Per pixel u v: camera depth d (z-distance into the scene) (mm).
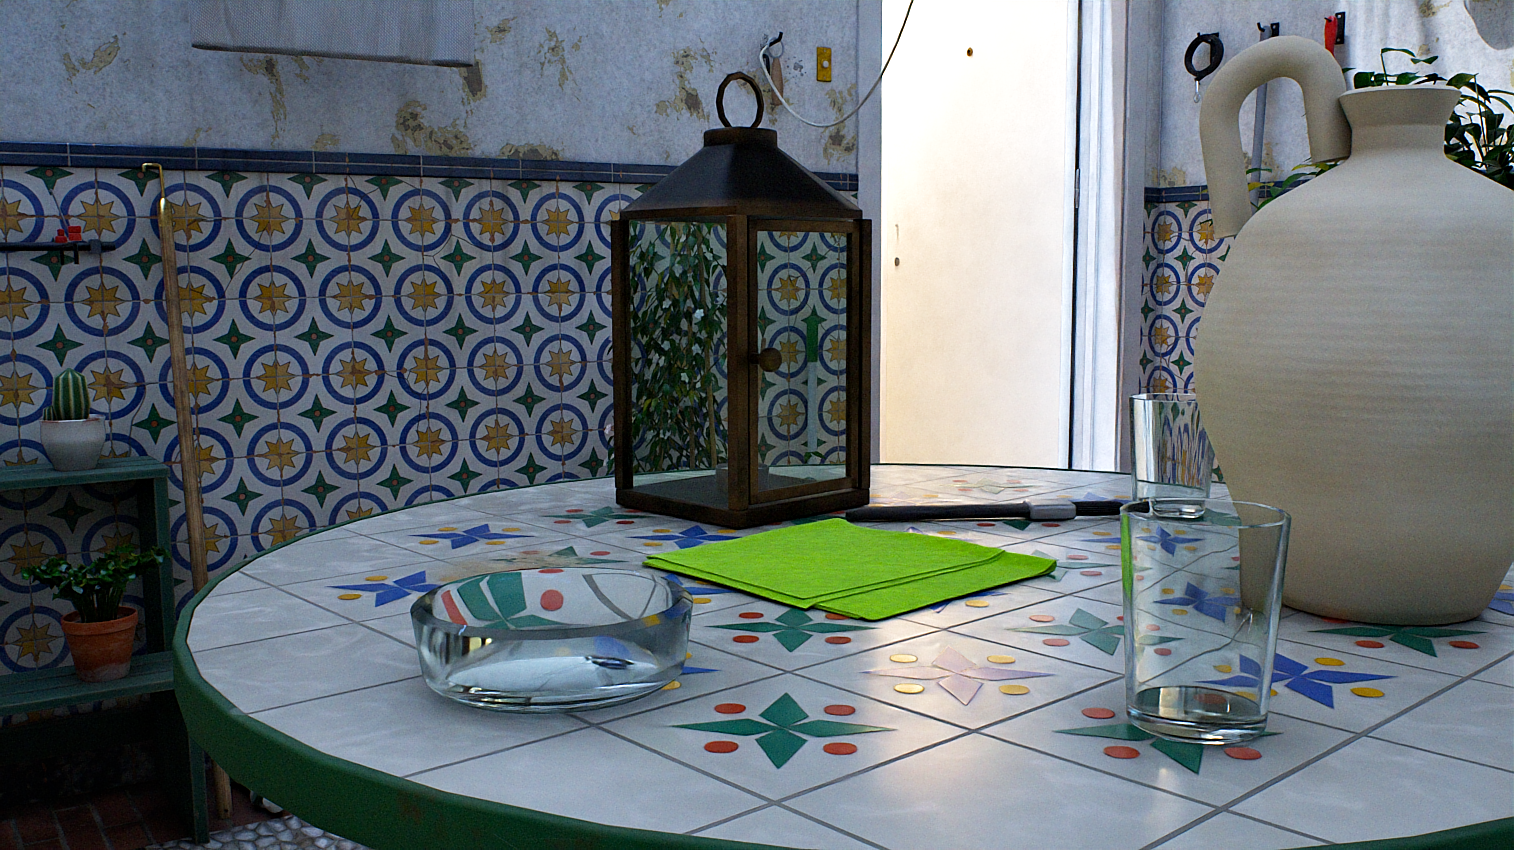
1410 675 560
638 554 808
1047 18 3699
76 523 2248
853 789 443
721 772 459
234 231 2342
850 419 949
